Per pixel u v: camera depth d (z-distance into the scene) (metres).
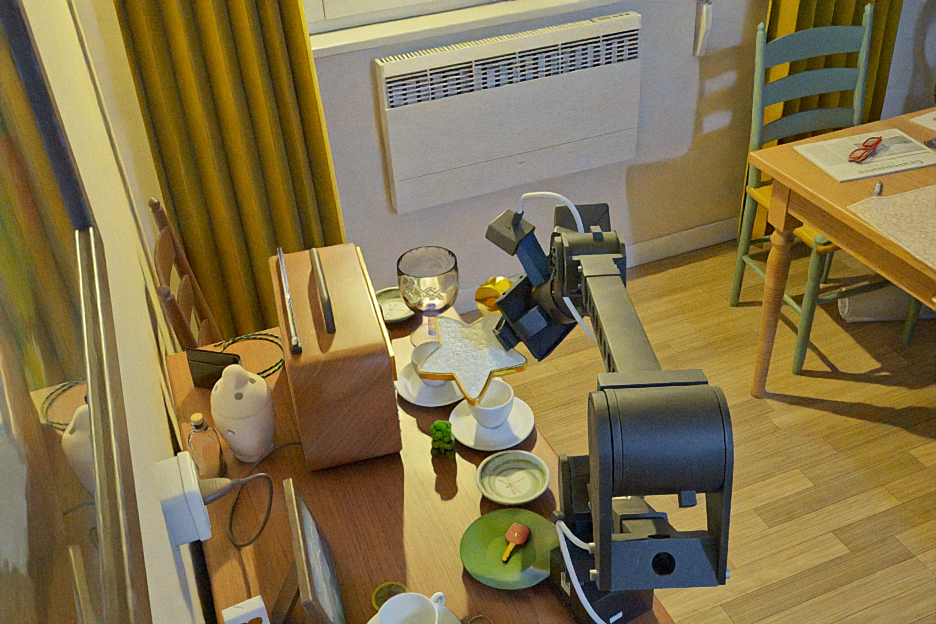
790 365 2.742
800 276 3.133
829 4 2.744
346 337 1.166
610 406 0.572
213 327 2.023
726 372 2.732
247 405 1.185
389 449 1.224
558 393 2.696
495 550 1.097
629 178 3.044
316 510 1.174
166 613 0.750
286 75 2.244
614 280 0.848
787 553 2.168
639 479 0.566
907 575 2.097
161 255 1.770
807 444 2.463
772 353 2.795
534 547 1.097
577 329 2.953
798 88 2.659
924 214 1.949
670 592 2.095
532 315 1.059
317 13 2.428
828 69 2.655
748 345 2.834
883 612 2.020
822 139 2.288
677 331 2.914
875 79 2.946
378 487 1.201
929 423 2.504
